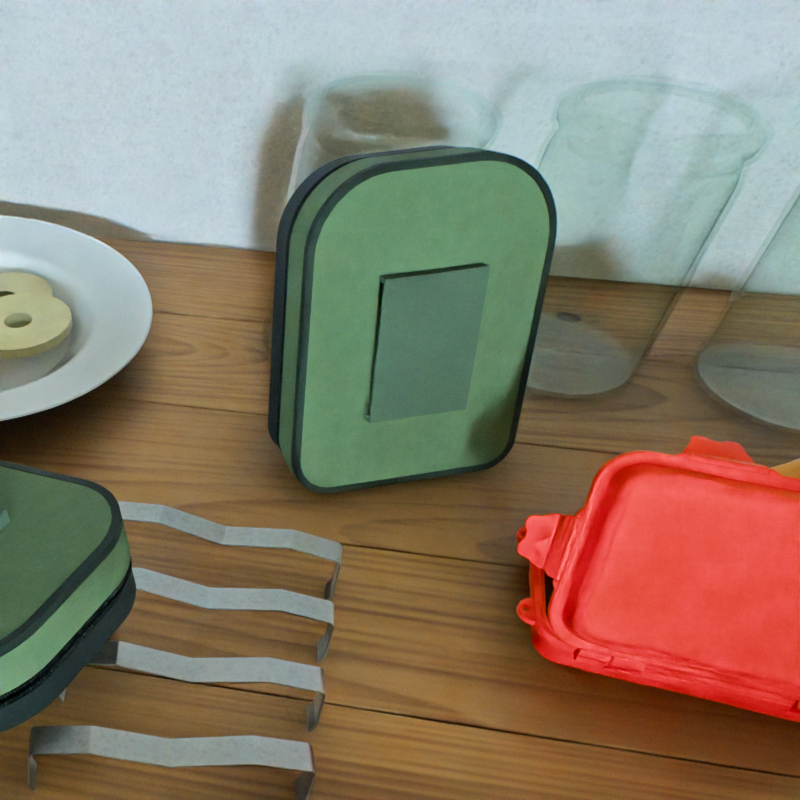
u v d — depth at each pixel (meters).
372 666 0.392
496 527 0.450
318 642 0.400
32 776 0.354
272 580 0.428
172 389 0.534
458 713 0.375
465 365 0.429
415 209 0.394
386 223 0.395
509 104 0.554
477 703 0.378
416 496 0.466
